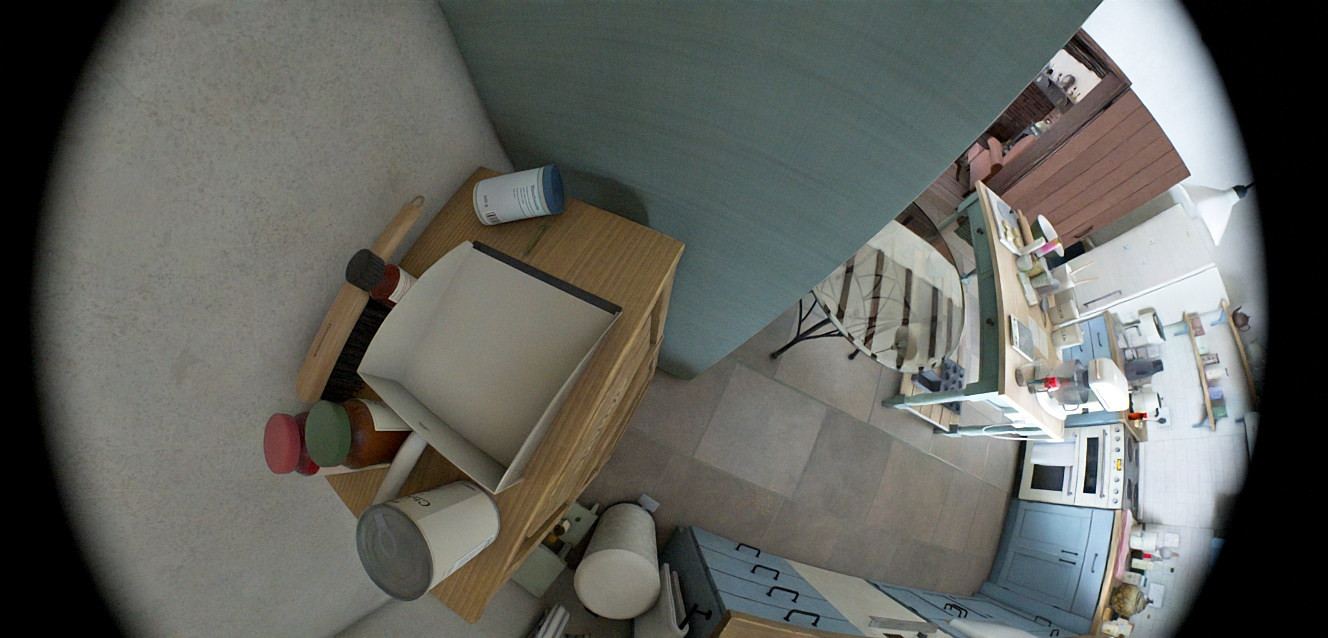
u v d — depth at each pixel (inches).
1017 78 2.43
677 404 59.70
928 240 39.65
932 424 56.15
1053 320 29.28
